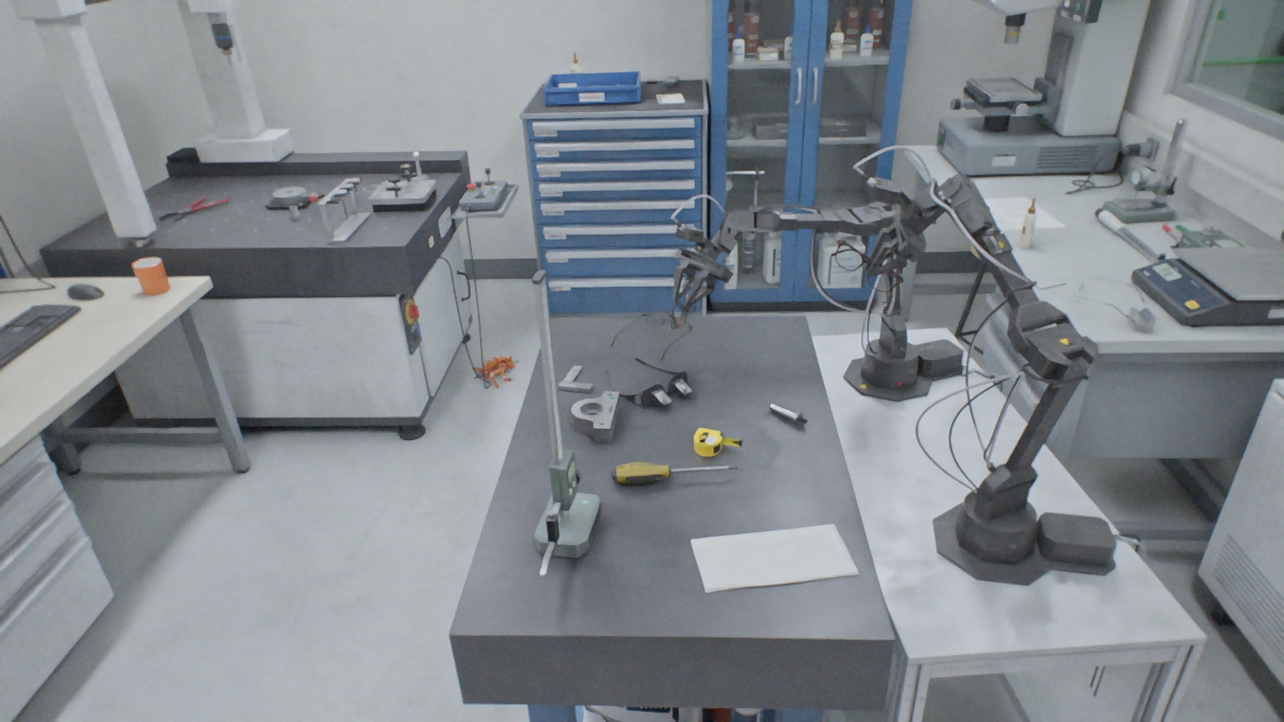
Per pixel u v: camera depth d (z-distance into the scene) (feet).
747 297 12.857
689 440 5.202
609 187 11.505
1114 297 7.307
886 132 11.526
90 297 8.415
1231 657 7.184
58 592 6.977
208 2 9.659
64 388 6.938
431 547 8.665
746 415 5.424
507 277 14.533
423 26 12.543
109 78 10.978
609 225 11.898
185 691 7.224
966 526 4.936
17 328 7.748
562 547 4.288
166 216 9.990
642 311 12.558
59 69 8.210
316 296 9.411
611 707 5.465
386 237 9.176
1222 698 6.841
